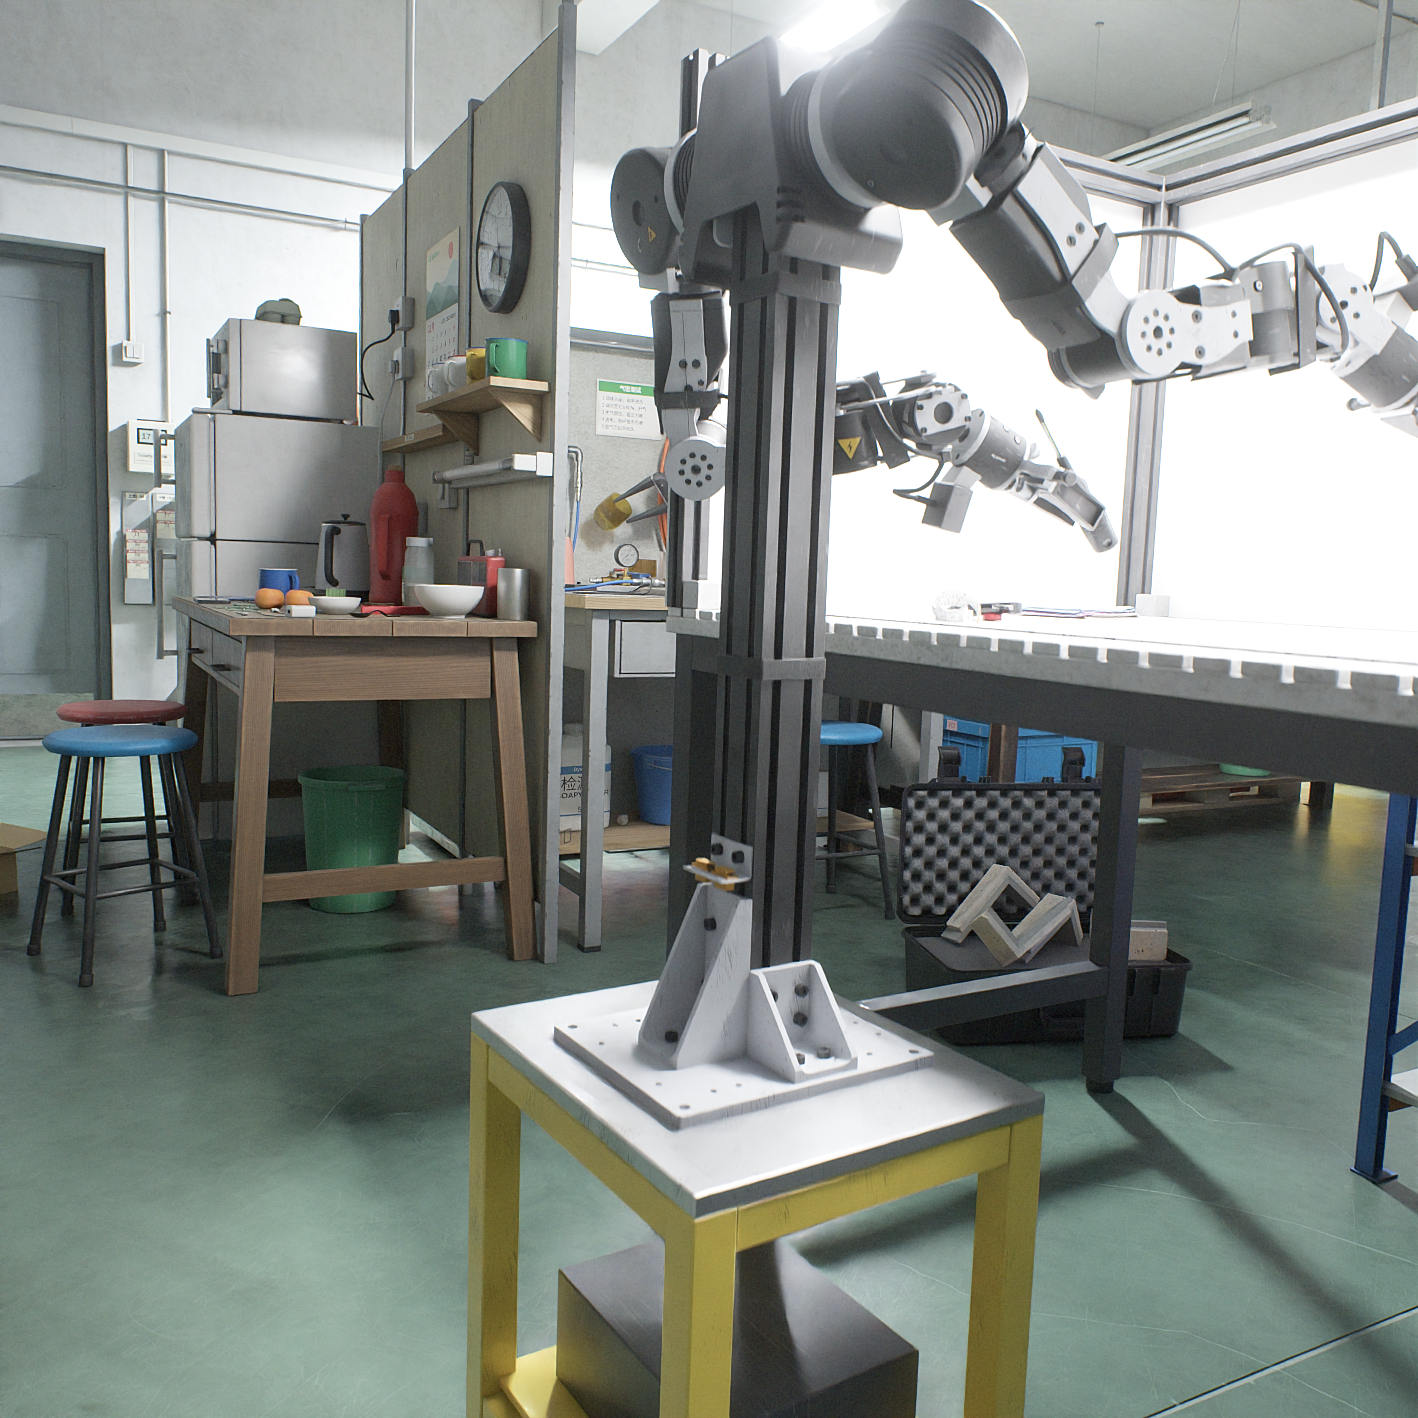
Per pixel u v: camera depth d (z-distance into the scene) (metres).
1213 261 1.940
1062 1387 1.340
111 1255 1.528
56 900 3.059
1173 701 0.958
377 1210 1.655
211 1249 1.549
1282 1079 2.207
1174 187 1.963
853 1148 0.848
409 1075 2.093
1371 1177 1.839
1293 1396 1.339
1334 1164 1.885
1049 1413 1.298
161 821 3.997
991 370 1.887
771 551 0.940
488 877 2.694
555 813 2.674
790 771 0.973
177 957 2.661
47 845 2.616
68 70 5.209
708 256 1.000
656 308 1.087
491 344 2.574
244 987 2.449
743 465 0.959
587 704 2.741
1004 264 0.859
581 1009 1.096
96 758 2.492
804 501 0.952
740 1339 0.995
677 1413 0.802
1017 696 1.104
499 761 2.686
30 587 5.521
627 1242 1.598
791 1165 0.821
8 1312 1.407
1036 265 0.840
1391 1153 1.929
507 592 2.655
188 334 5.536
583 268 6.366
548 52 2.581
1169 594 2.028
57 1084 2.010
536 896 2.752
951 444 1.159
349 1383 1.306
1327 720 0.848
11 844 3.163
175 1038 2.217
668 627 1.650
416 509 3.271
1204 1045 2.358
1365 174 1.724
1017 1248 0.951
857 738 3.035
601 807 2.768
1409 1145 1.960
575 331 3.346
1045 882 2.626
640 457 3.480
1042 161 0.830
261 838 2.452
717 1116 0.883
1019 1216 0.948
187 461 3.534
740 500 0.964
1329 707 0.835
